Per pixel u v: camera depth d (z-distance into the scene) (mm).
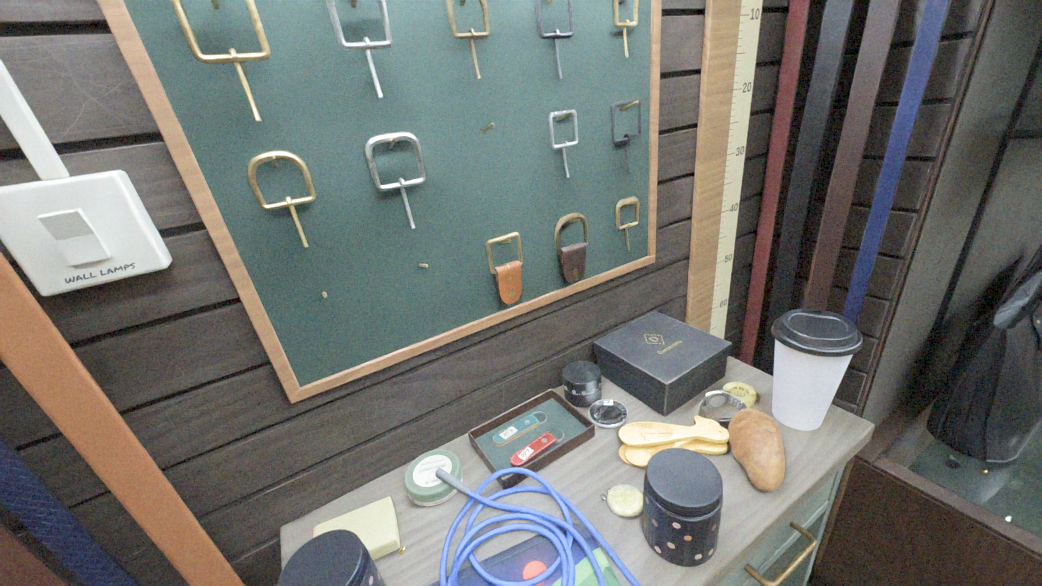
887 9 539
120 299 354
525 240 538
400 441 552
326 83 370
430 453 547
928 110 569
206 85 329
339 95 378
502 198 500
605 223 601
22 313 298
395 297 470
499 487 512
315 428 484
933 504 758
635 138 560
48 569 367
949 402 795
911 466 1235
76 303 340
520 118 479
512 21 438
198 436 421
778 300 801
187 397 405
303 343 434
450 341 522
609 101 535
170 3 304
